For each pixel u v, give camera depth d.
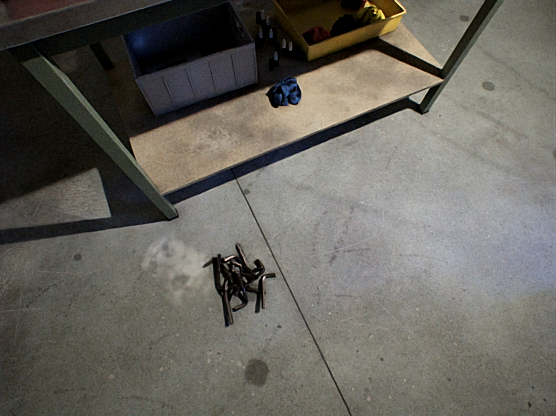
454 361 1.073
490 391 1.039
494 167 1.369
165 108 1.173
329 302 1.146
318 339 1.097
